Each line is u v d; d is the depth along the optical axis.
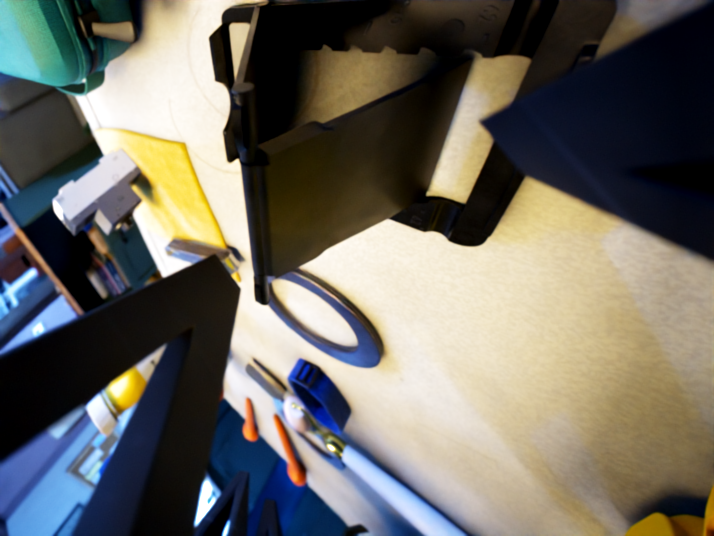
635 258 0.082
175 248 0.307
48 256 1.894
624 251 0.083
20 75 0.189
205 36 0.150
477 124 0.091
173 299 0.056
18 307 3.570
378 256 0.146
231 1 0.129
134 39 0.138
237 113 0.066
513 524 0.181
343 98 0.117
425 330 0.150
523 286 0.106
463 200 0.105
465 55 0.085
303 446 0.421
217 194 0.223
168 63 0.182
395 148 0.089
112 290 1.899
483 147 0.093
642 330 0.090
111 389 0.310
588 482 0.130
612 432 0.111
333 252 0.167
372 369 0.200
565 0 0.065
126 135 0.278
